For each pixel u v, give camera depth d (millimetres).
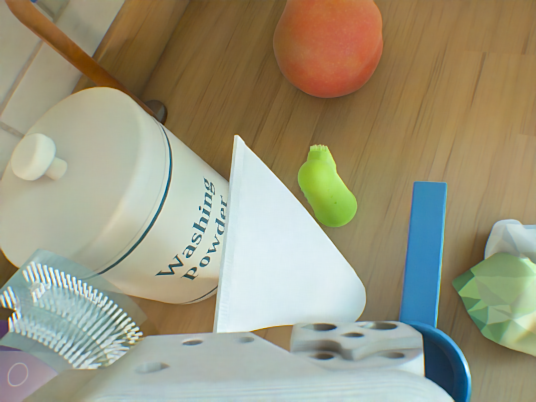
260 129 319
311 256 145
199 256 231
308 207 275
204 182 230
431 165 251
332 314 176
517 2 269
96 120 198
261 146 312
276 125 314
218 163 323
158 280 221
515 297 186
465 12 283
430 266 198
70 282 149
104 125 194
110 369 56
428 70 277
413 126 266
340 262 175
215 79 362
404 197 251
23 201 198
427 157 254
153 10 384
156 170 186
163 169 192
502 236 209
